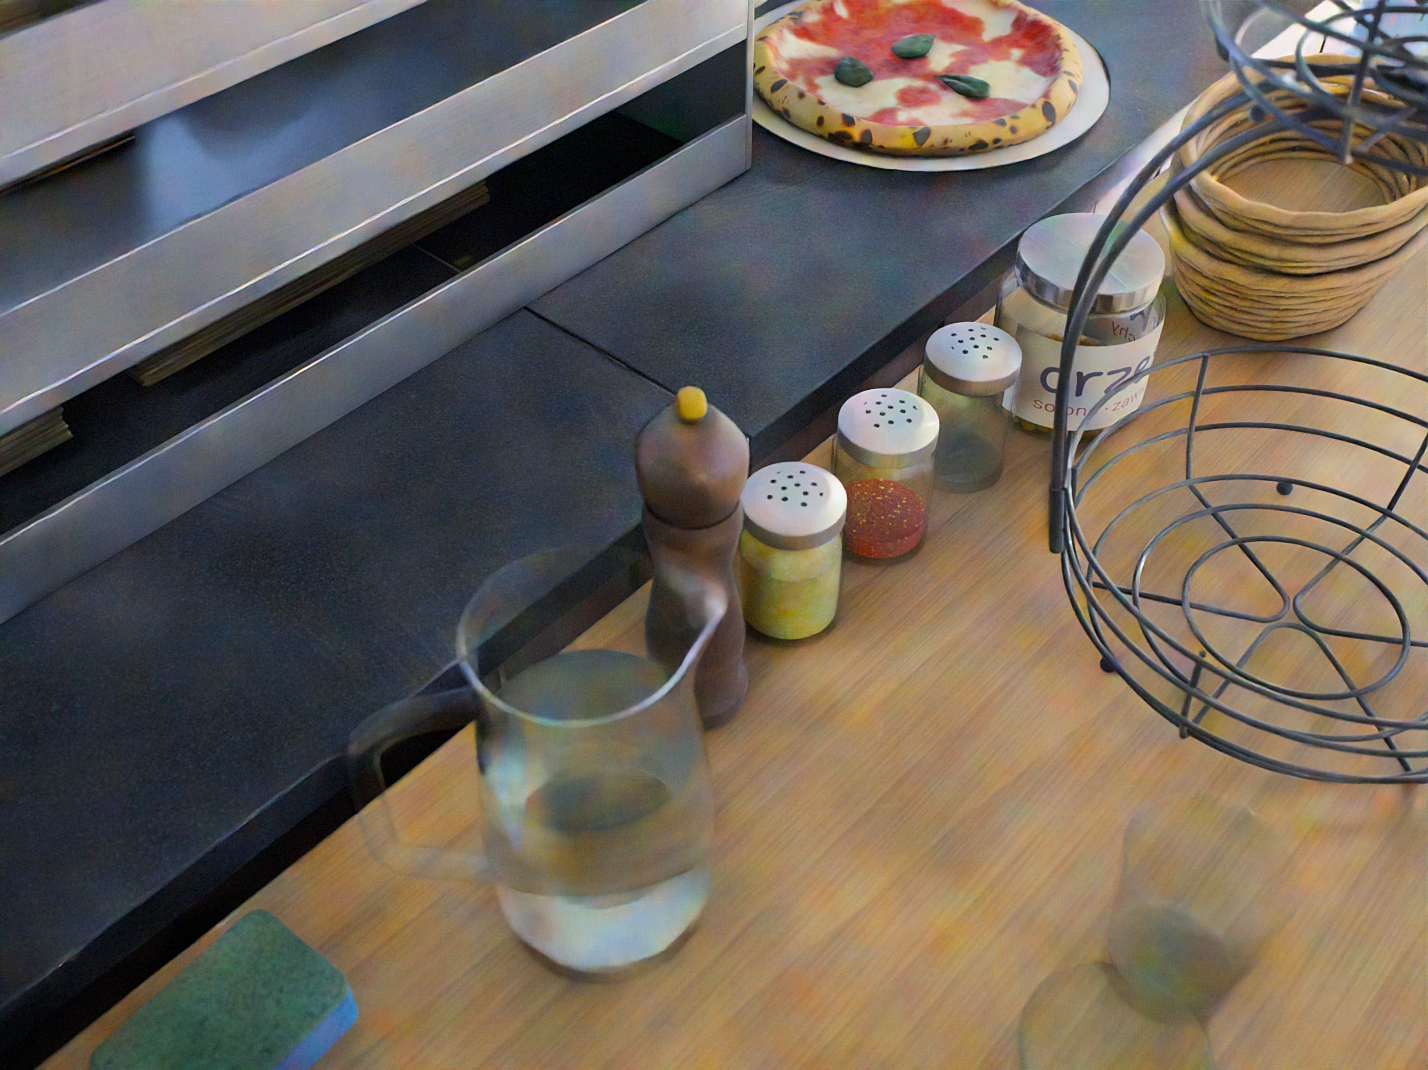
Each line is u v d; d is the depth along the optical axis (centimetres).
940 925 68.3
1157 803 73.2
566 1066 63.5
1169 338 100.6
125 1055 60.7
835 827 72.2
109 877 68.1
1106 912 68.8
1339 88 105.1
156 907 68.3
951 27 127.6
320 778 73.2
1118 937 67.8
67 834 69.8
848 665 79.7
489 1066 63.5
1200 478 88.4
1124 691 78.3
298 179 80.2
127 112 70.5
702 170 108.3
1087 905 69.1
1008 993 65.9
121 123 70.5
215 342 96.4
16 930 66.2
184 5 70.1
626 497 86.5
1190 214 94.8
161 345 78.6
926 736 76.2
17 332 71.7
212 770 72.5
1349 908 68.9
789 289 101.6
